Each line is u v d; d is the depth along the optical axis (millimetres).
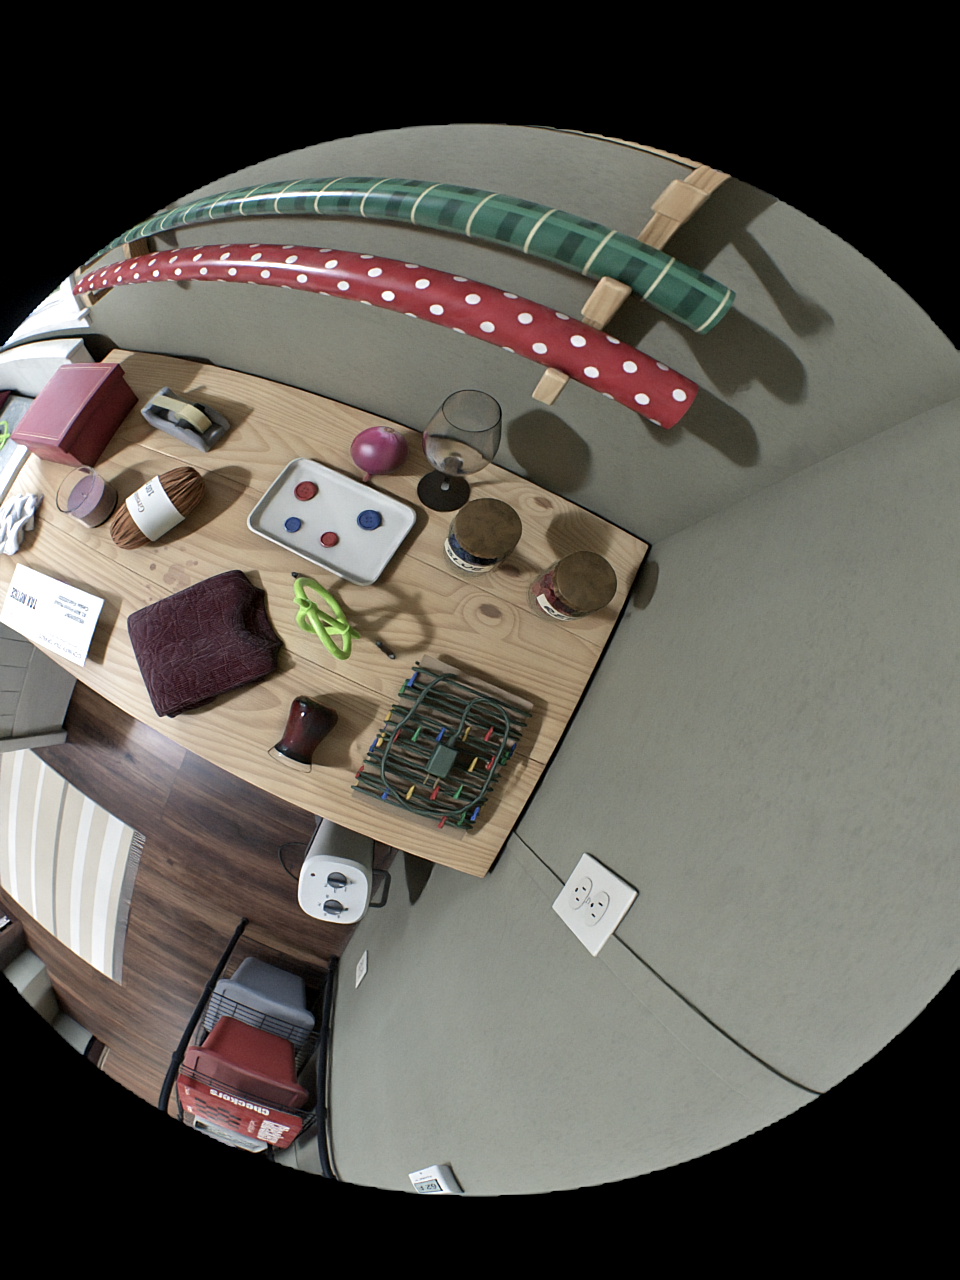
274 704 609
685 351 328
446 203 168
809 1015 134
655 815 394
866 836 185
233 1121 396
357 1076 571
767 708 327
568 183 171
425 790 616
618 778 489
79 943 1086
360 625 634
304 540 623
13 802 1092
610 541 700
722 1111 111
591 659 684
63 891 1107
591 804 512
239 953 1240
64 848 1134
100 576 568
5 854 1044
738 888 257
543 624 675
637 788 445
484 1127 249
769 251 160
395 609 643
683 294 191
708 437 431
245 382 618
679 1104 145
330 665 625
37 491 539
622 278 197
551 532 685
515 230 182
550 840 552
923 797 157
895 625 227
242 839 1281
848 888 176
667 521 639
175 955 1190
